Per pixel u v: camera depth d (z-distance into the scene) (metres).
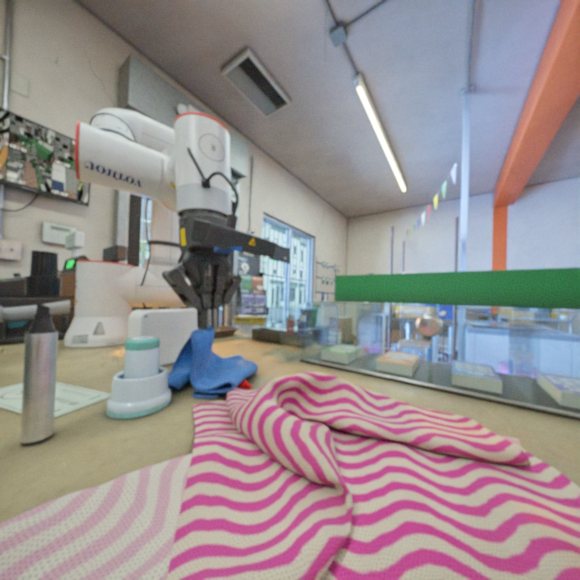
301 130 2.825
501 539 0.127
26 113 1.457
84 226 1.695
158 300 0.664
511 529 0.133
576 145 2.941
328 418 0.221
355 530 0.129
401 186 3.961
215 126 0.334
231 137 2.534
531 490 0.161
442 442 0.192
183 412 0.258
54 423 0.228
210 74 2.147
